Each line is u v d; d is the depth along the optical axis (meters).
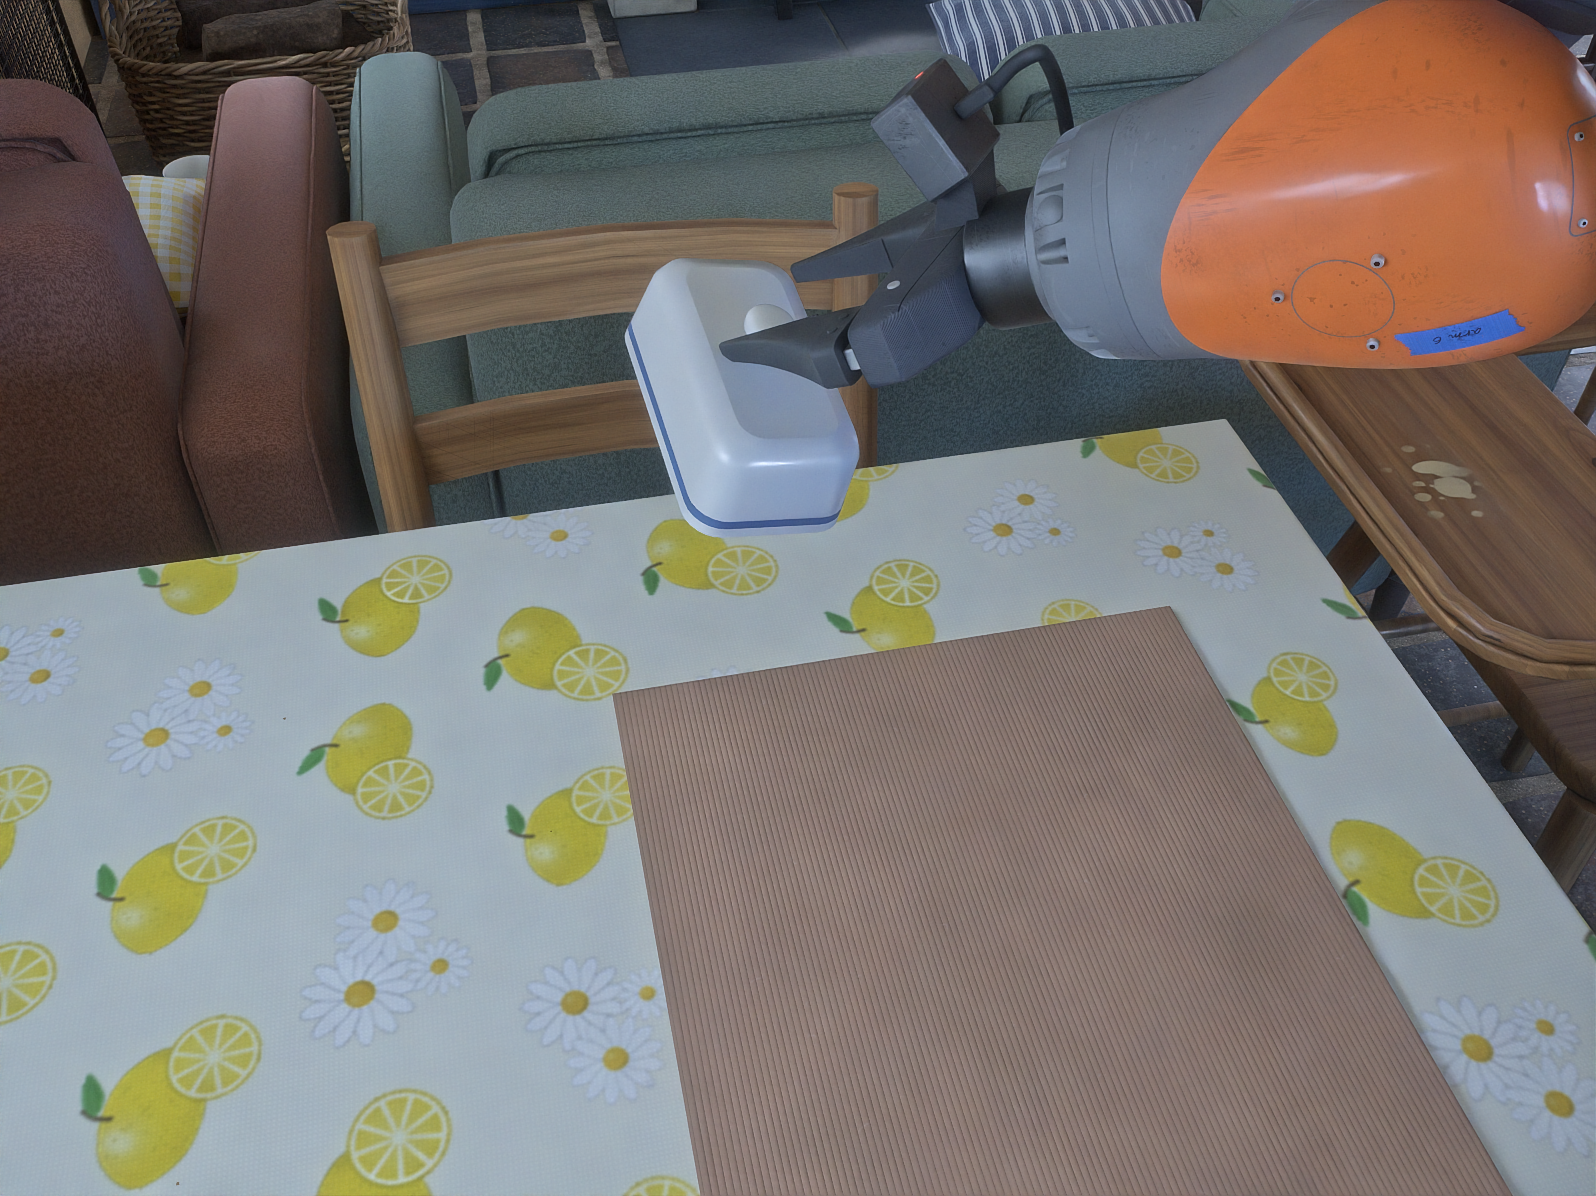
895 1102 0.634
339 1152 0.621
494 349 1.258
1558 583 0.896
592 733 0.790
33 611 0.856
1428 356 0.518
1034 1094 0.637
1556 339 1.119
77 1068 0.648
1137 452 0.970
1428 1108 0.634
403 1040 0.658
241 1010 0.669
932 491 0.939
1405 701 0.811
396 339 1.003
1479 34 0.477
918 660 0.826
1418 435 1.002
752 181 1.274
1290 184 0.496
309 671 0.822
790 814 0.747
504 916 0.706
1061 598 0.868
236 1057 0.652
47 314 1.161
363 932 0.699
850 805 0.751
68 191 1.177
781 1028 0.660
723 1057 0.649
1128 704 0.803
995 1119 0.629
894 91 1.322
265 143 1.617
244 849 0.734
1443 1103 0.635
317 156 1.640
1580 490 0.961
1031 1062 0.648
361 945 0.694
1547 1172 0.617
